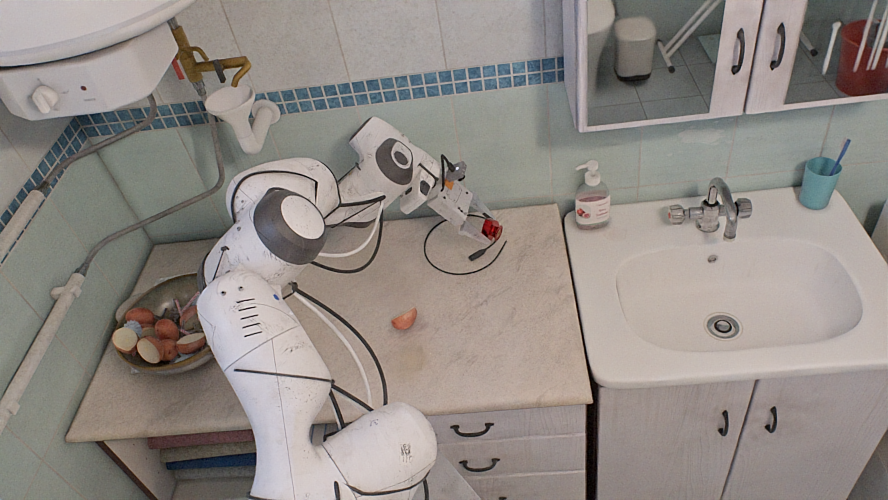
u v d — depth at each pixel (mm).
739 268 1518
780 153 1509
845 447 1453
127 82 935
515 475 1456
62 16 834
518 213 1584
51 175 1281
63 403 1315
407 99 1412
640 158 1518
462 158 1517
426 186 1329
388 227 1610
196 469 1627
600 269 1463
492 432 1333
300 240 870
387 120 1447
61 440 1299
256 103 1410
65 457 1306
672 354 1281
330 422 1260
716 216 1475
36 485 1223
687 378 1244
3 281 1193
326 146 1494
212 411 1291
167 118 1443
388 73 1370
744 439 1430
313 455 803
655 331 1484
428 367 1298
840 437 1425
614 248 1502
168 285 1458
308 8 1276
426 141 1485
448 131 1467
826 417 1372
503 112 1434
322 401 838
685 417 1371
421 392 1259
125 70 925
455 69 1364
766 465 1506
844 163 1529
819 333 1416
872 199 1602
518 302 1386
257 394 804
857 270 1367
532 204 1610
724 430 1362
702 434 1416
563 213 1630
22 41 843
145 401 1330
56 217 1348
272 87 1392
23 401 1212
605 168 1537
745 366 1242
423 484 934
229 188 978
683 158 1518
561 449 1378
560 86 1392
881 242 1555
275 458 789
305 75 1373
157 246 1674
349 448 812
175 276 1578
